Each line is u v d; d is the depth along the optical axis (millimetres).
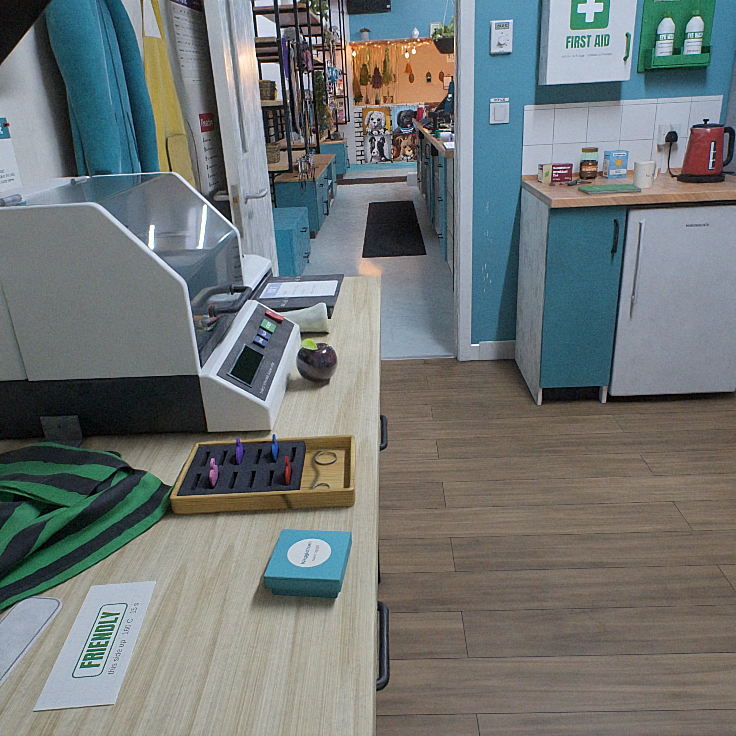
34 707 490
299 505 708
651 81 2879
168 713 481
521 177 3047
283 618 563
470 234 3147
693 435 2583
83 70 1299
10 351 831
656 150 2980
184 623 563
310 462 790
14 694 503
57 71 1382
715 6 2759
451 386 3124
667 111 2915
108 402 856
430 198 6452
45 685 508
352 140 11697
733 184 2601
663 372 2792
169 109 1894
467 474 2409
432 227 6255
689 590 1809
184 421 864
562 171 2891
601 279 2645
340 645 532
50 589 612
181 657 529
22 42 1251
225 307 917
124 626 562
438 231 6008
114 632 556
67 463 775
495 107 2918
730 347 2740
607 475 2355
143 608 580
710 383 2807
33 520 669
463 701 1520
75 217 762
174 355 827
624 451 2500
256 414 857
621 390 2830
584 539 2034
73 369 838
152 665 523
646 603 1773
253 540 664
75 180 985
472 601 1814
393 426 2782
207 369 854
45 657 536
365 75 11306
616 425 2690
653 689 1522
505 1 2772
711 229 2551
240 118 2406
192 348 823
